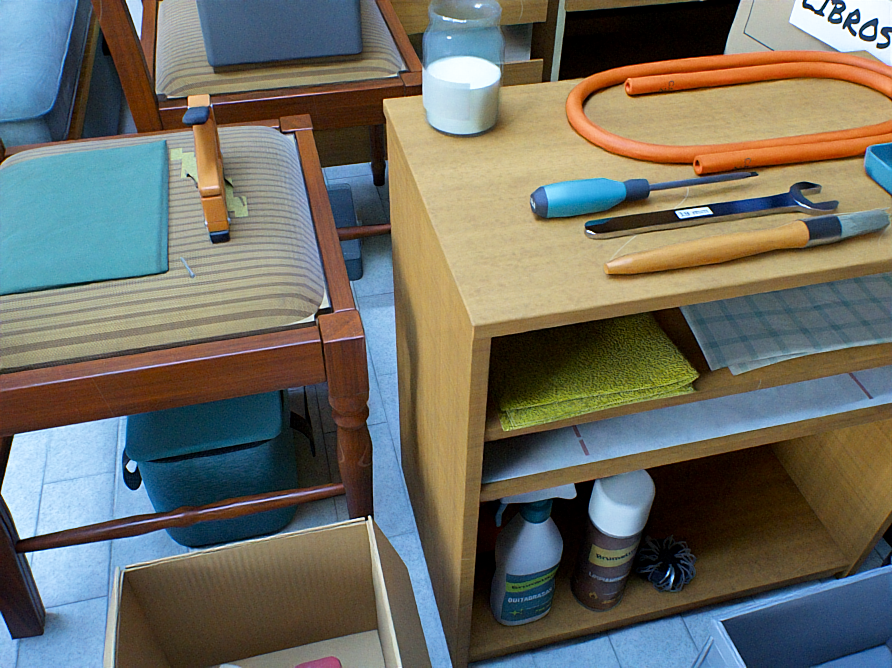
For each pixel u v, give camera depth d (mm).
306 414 1163
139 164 885
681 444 738
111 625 740
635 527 835
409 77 1133
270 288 755
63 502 1110
